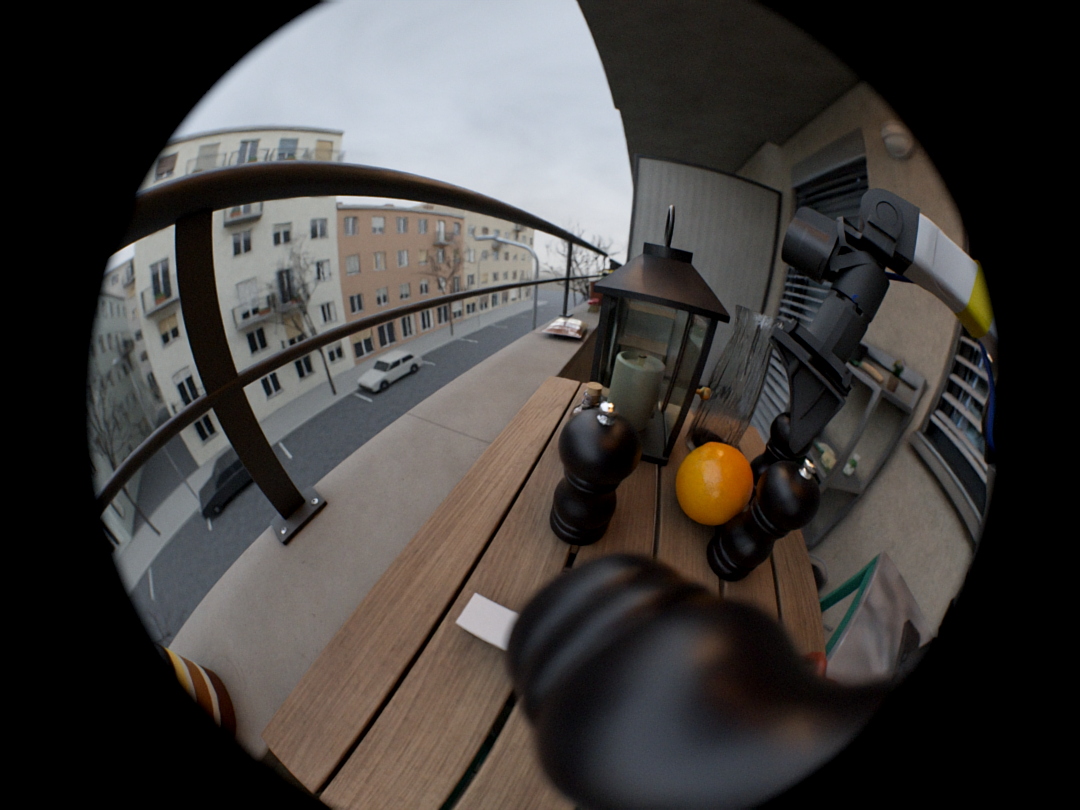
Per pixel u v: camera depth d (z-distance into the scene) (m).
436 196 0.273
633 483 0.267
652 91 0.786
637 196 1.541
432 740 0.051
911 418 0.232
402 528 0.219
